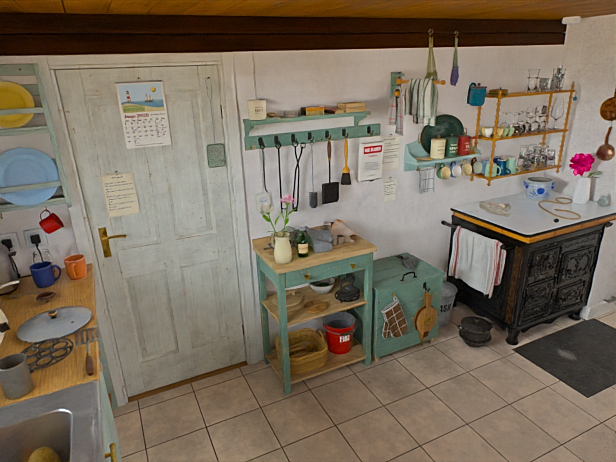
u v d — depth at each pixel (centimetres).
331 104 243.5
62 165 194.2
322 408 237.0
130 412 239.4
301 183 250.8
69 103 192.5
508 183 326.1
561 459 202.0
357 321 281.2
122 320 233.6
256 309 264.2
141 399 248.6
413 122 250.5
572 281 289.1
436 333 285.9
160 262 232.8
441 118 278.3
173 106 211.6
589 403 233.9
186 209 230.1
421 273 269.6
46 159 189.8
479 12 235.3
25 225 196.8
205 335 258.7
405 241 299.5
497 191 323.7
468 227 297.9
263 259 234.0
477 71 280.6
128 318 234.7
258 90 223.3
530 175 333.8
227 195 237.3
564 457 202.9
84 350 145.5
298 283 226.3
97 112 198.9
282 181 245.2
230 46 212.0
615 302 316.6
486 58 280.5
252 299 259.2
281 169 242.7
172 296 241.7
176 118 213.9
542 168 311.1
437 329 285.1
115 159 207.8
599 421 222.2
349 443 214.5
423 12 225.6
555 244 267.4
